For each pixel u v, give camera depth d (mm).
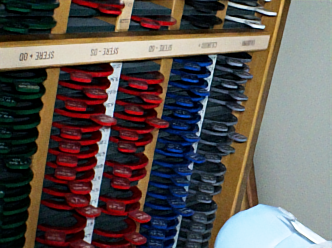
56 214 456
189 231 585
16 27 354
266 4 578
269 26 579
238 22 560
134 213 494
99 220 500
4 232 422
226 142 573
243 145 606
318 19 748
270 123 794
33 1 369
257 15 574
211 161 556
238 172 612
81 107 410
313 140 768
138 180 518
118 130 471
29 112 385
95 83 446
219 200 626
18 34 381
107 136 471
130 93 464
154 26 439
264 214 127
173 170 551
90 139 437
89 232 489
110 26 439
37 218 441
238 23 557
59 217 459
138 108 462
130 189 512
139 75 488
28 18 406
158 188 543
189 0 495
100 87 426
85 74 414
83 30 421
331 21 740
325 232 773
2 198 393
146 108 471
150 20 451
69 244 451
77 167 436
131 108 459
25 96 379
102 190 487
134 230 508
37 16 390
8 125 380
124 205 483
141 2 482
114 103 465
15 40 369
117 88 466
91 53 414
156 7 476
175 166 524
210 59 524
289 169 788
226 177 619
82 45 406
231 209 621
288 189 792
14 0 361
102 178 483
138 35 449
